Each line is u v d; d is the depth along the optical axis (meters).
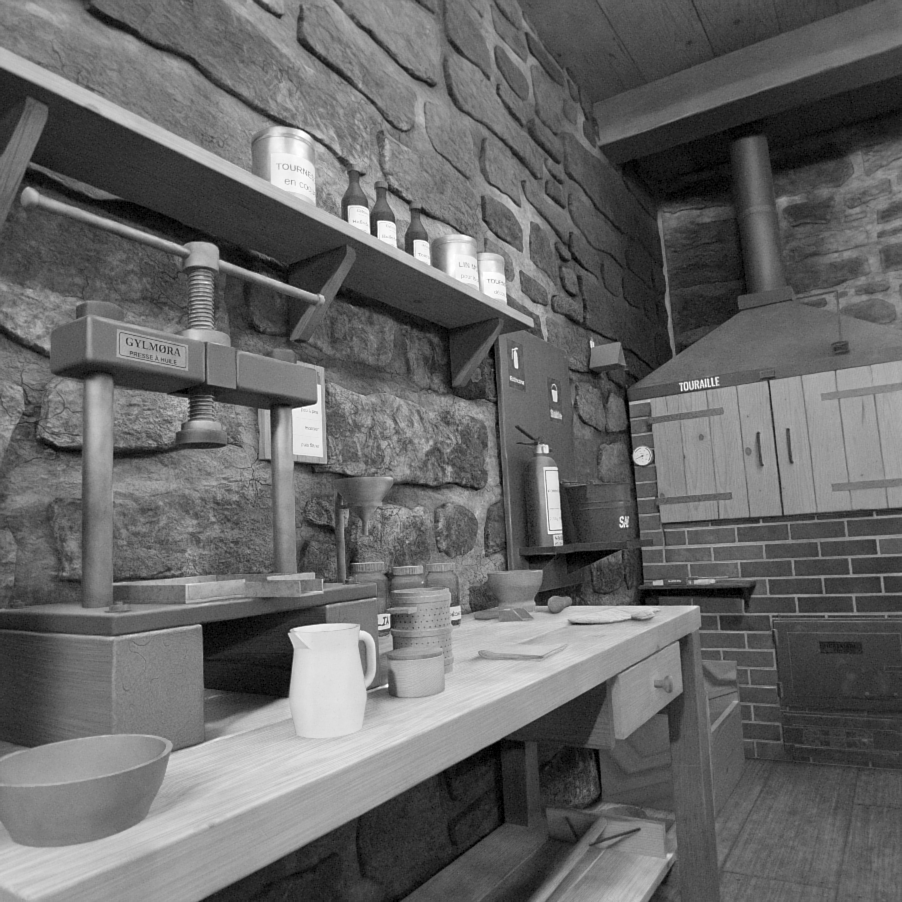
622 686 1.306
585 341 3.039
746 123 3.552
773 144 4.068
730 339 3.340
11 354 1.036
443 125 2.209
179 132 1.330
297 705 0.773
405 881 1.655
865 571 2.800
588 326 3.098
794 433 2.961
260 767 0.670
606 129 3.537
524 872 1.675
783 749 2.907
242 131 1.473
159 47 1.313
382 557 1.704
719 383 3.165
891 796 2.443
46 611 0.774
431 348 2.002
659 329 4.124
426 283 1.690
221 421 1.346
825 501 2.877
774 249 3.462
